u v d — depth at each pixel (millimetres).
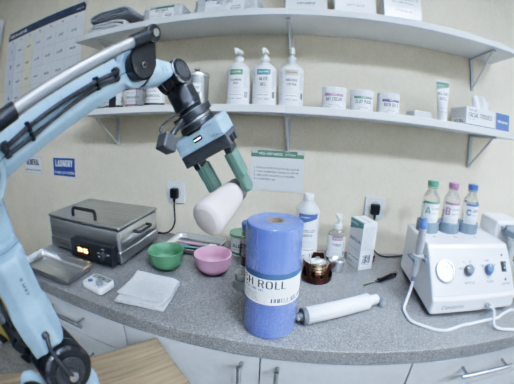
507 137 741
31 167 1375
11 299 221
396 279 867
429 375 572
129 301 676
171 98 453
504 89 890
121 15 950
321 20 852
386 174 1052
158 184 1226
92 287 702
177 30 989
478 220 999
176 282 790
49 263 813
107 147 1248
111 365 530
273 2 1023
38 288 261
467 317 607
